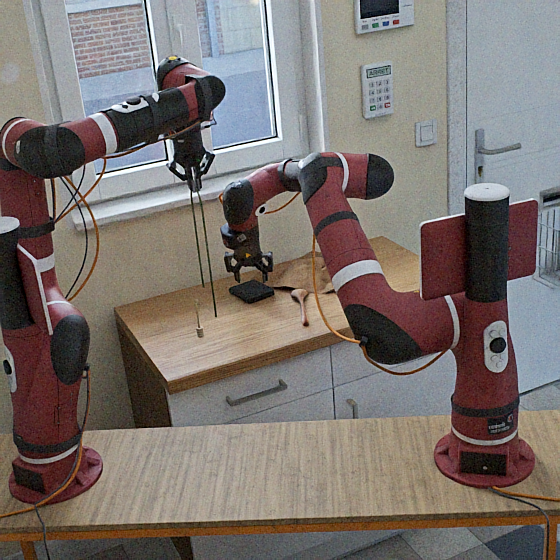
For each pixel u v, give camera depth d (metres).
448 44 2.681
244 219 2.244
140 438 2.013
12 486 1.870
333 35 2.515
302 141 2.703
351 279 1.723
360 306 1.697
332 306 2.362
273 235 2.655
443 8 2.641
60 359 1.756
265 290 2.458
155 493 1.817
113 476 1.886
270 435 1.975
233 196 2.210
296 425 2.003
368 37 2.566
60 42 2.276
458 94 2.757
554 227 3.139
